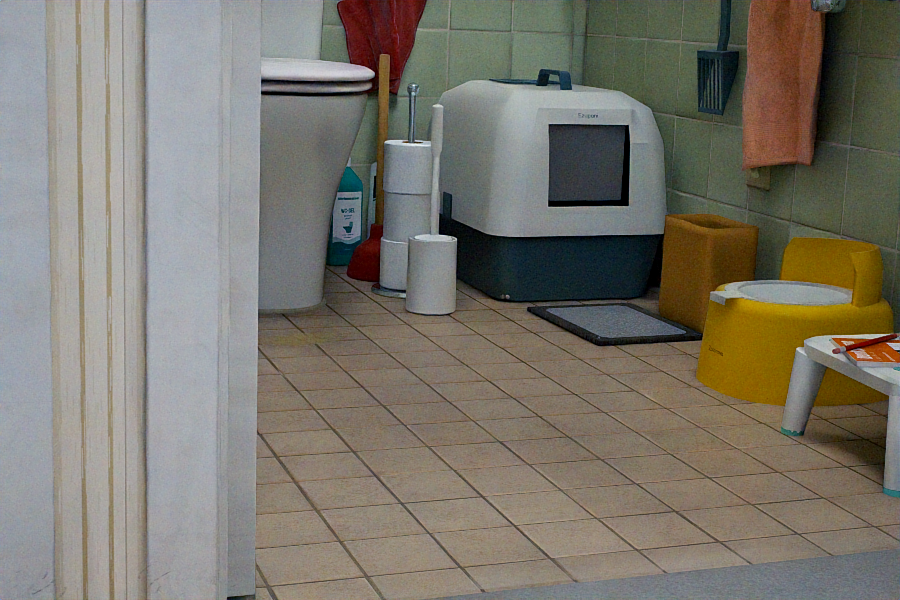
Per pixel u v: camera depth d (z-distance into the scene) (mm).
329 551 1545
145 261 1160
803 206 2583
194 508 1203
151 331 1161
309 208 2671
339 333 2563
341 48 3218
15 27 1080
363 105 2662
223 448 1242
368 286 2999
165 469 1188
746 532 1652
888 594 1482
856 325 2207
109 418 1176
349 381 2242
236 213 1301
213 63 1135
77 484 1178
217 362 1185
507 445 1947
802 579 1509
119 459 1185
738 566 1546
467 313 2774
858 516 1723
